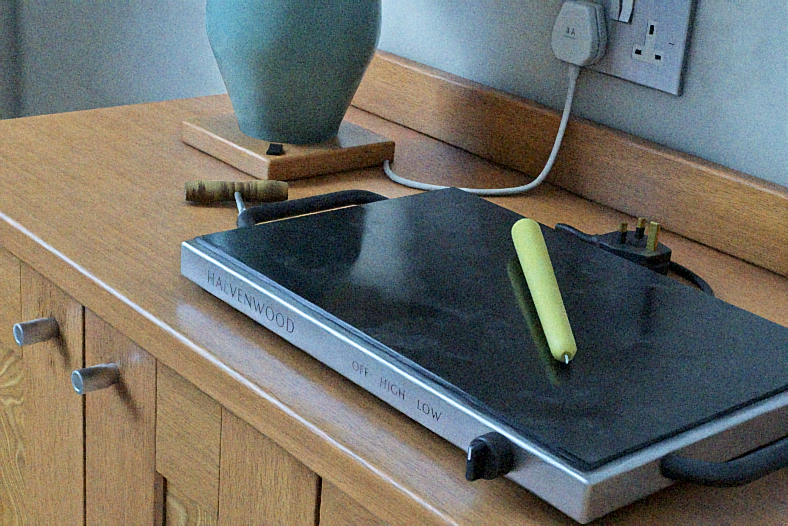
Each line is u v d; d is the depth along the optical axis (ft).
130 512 3.507
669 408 2.546
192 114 4.664
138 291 3.197
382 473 2.504
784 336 2.912
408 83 4.654
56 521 3.888
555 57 4.180
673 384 2.645
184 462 3.236
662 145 3.926
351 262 3.119
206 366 2.918
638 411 2.524
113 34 6.324
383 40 4.833
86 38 6.533
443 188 4.062
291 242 3.210
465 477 2.427
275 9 3.899
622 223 3.530
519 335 2.807
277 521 2.955
